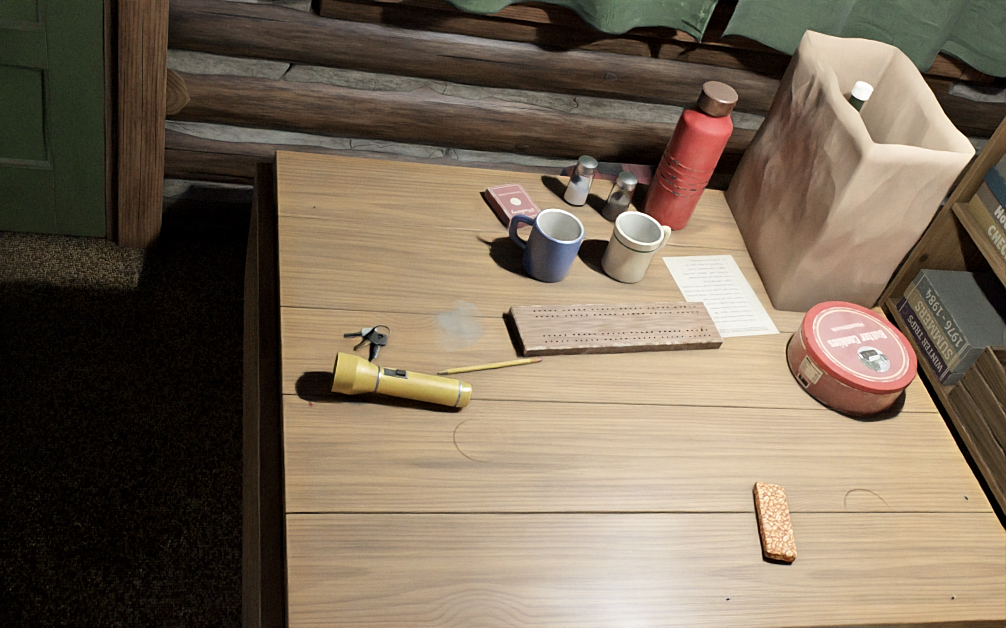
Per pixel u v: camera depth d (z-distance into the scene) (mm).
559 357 1633
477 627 1279
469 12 2133
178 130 2478
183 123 2466
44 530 2043
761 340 1772
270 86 2413
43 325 2386
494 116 2567
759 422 1636
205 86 2380
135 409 2286
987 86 2766
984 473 2657
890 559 1506
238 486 2213
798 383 1720
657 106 2646
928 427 1719
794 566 1457
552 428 1529
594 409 1574
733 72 2594
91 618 1944
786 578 1439
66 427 2215
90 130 2380
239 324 2524
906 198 1695
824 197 1709
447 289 1680
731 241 1947
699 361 1701
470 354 1593
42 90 2303
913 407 1744
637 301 1768
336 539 1318
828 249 1741
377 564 1307
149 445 2231
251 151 2530
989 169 2732
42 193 2481
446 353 1583
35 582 1967
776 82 2628
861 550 1505
